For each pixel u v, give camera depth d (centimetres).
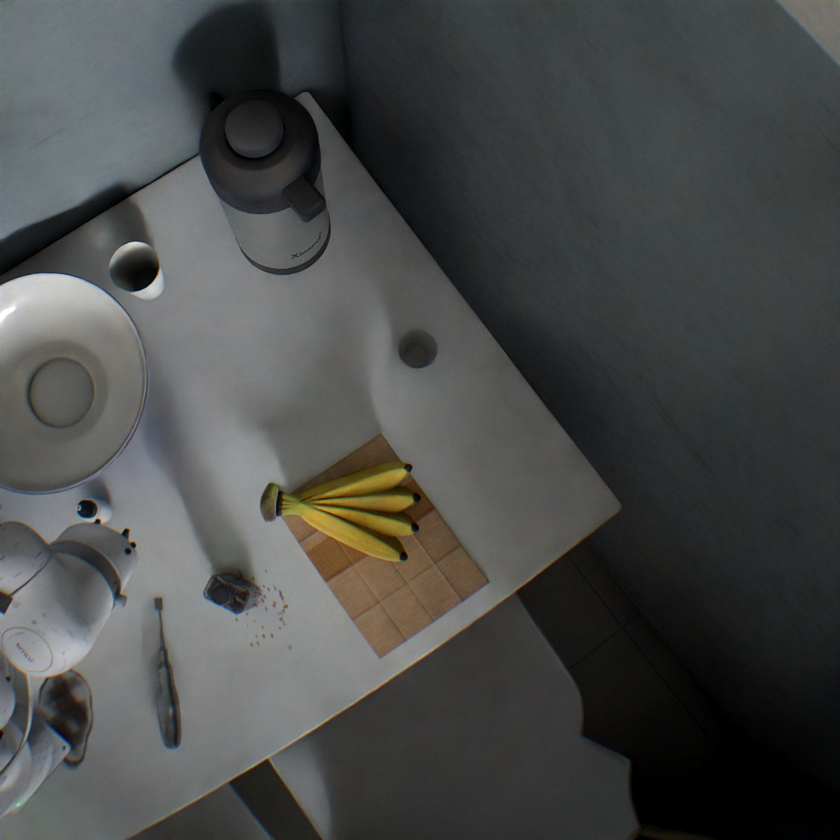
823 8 44.5
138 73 103.0
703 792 145.3
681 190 68.3
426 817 109.2
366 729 116.7
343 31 124.5
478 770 113.4
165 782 89.3
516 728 116.3
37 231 115.9
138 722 92.5
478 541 103.7
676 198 69.6
